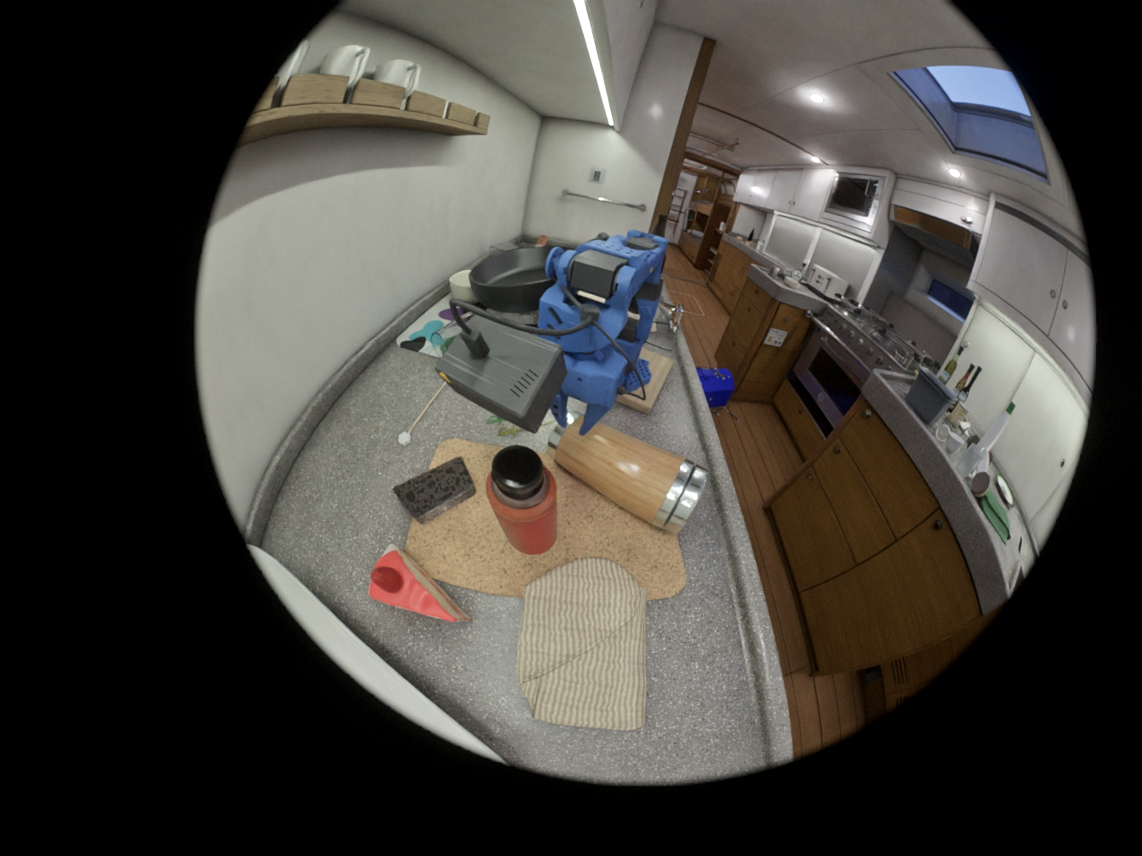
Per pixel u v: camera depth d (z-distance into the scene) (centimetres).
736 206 392.5
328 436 18.4
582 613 15.6
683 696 9.0
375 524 14.7
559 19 19.6
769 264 272.9
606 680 9.7
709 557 24.5
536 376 13.4
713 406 191.3
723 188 626.8
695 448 39.6
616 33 25.4
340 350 25.2
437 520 19.2
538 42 26.4
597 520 26.2
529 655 10.0
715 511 30.3
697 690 9.6
